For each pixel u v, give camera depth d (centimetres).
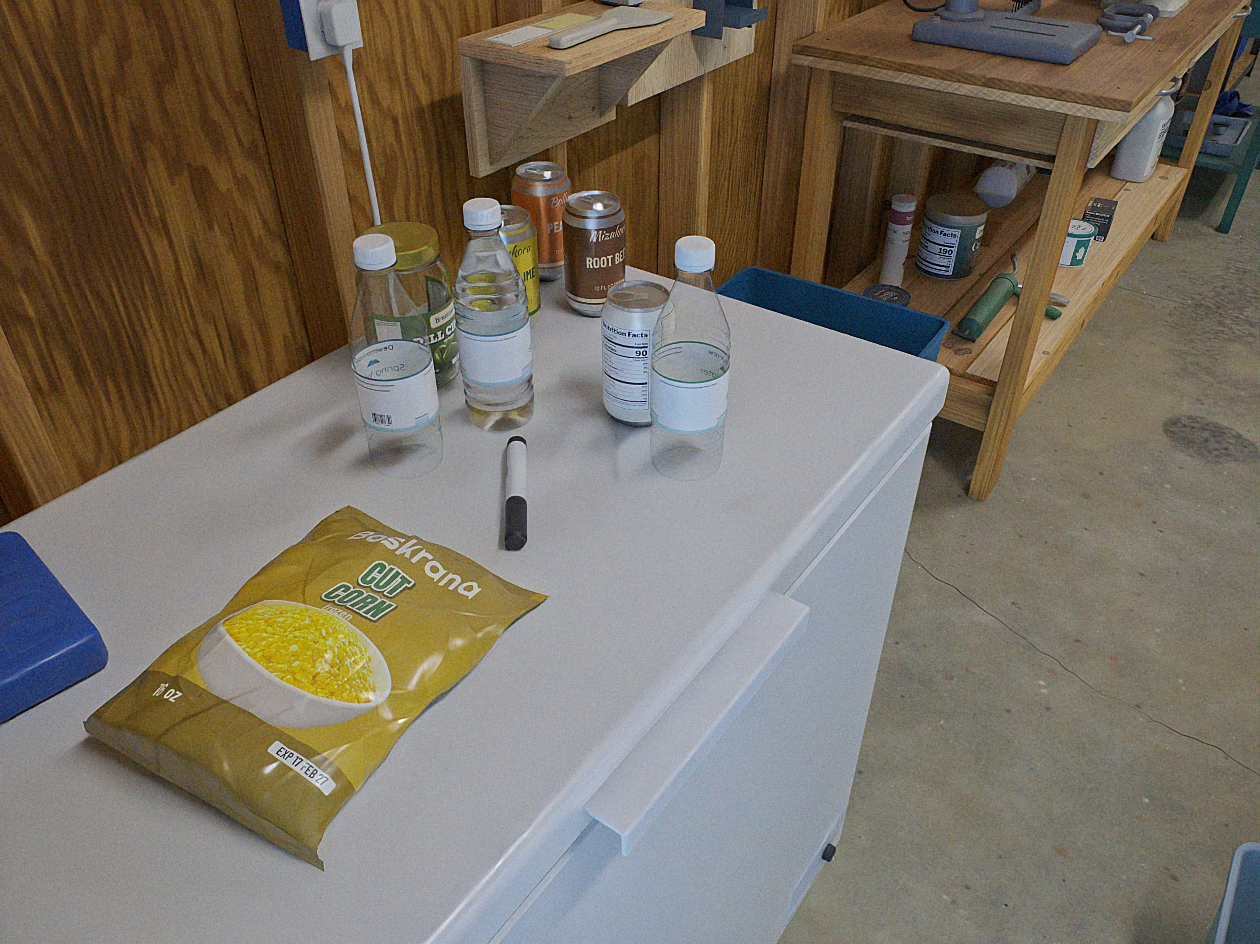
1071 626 189.6
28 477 96.7
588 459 88.1
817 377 99.2
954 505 218.6
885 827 155.2
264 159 115.8
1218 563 203.8
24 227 96.8
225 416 93.4
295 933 53.8
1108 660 182.8
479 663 69.1
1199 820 156.3
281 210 119.6
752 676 70.8
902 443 94.9
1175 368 264.8
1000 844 152.9
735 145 204.6
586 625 72.1
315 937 53.6
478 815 59.6
